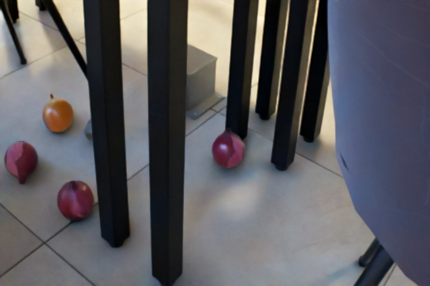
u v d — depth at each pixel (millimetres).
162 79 770
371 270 584
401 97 390
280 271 1054
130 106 1468
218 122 1434
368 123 454
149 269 1038
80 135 1354
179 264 992
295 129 1237
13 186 1192
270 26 1311
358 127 485
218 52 1739
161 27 729
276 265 1065
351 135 513
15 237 1075
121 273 1026
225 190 1229
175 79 776
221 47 1767
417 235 450
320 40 1238
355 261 1083
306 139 1387
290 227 1149
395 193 460
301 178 1277
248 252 1088
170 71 759
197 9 1994
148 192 1208
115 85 887
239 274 1043
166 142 821
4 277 994
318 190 1247
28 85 1523
